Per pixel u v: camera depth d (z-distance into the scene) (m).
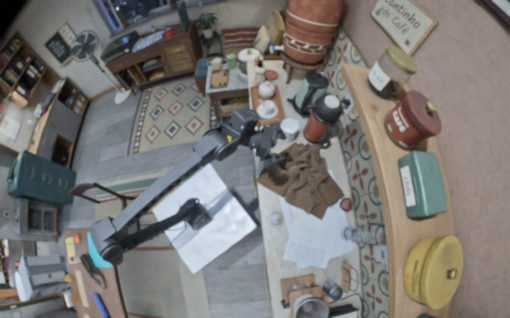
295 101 0.896
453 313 0.252
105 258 0.288
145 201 0.353
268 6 1.296
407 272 0.259
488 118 0.165
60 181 1.250
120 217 0.325
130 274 1.447
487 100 0.151
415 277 0.235
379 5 0.313
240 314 1.491
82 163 1.605
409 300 0.261
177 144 1.747
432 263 0.211
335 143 0.906
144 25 1.101
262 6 1.289
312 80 0.715
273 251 0.784
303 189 0.817
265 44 1.286
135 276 1.451
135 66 1.475
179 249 0.792
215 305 1.489
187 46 1.359
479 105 0.178
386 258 0.591
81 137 1.668
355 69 0.354
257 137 0.503
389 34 0.353
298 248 0.792
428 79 0.303
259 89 0.866
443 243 0.219
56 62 0.689
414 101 0.238
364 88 0.342
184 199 0.838
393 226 0.286
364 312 0.736
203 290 1.505
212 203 0.846
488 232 0.196
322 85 0.715
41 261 0.758
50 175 1.061
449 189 0.316
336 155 0.893
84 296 0.711
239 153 1.779
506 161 0.141
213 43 1.735
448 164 0.315
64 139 1.351
